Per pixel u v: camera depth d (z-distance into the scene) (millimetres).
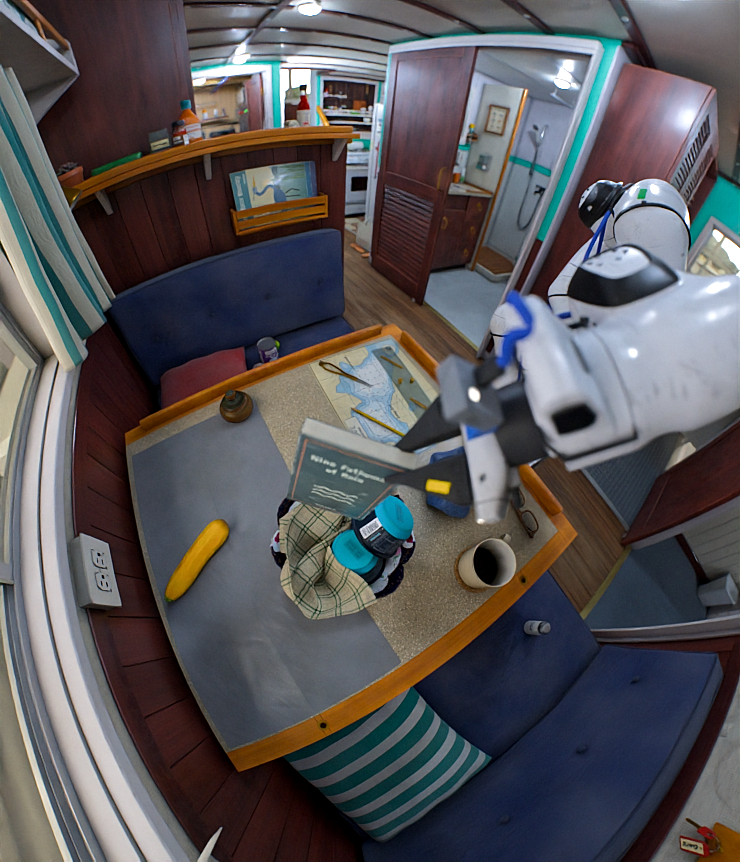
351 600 407
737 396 85
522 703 559
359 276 2435
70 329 347
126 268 691
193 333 947
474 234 2368
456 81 870
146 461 578
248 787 282
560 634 665
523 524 567
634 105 434
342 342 806
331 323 1303
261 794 291
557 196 966
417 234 1867
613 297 141
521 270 1369
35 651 153
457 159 1954
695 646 389
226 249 873
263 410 682
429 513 583
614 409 127
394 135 1454
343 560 436
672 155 457
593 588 1167
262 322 1095
